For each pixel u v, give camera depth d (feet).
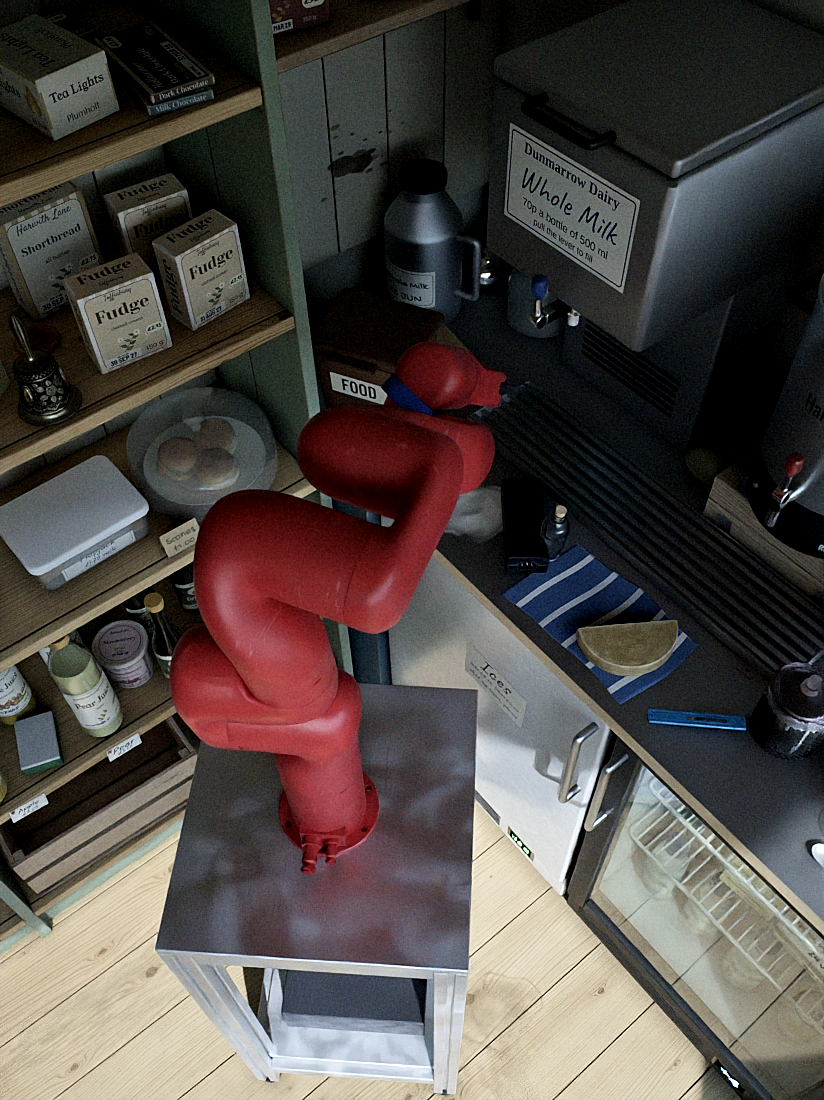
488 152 6.086
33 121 3.407
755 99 3.686
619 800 4.965
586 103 3.682
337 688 3.149
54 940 6.575
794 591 4.612
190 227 4.187
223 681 2.955
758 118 3.613
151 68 3.551
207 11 3.642
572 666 4.438
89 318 3.982
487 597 4.674
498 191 4.316
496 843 6.956
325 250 5.730
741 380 5.064
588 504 5.003
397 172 5.705
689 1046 6.145
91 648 5.696
